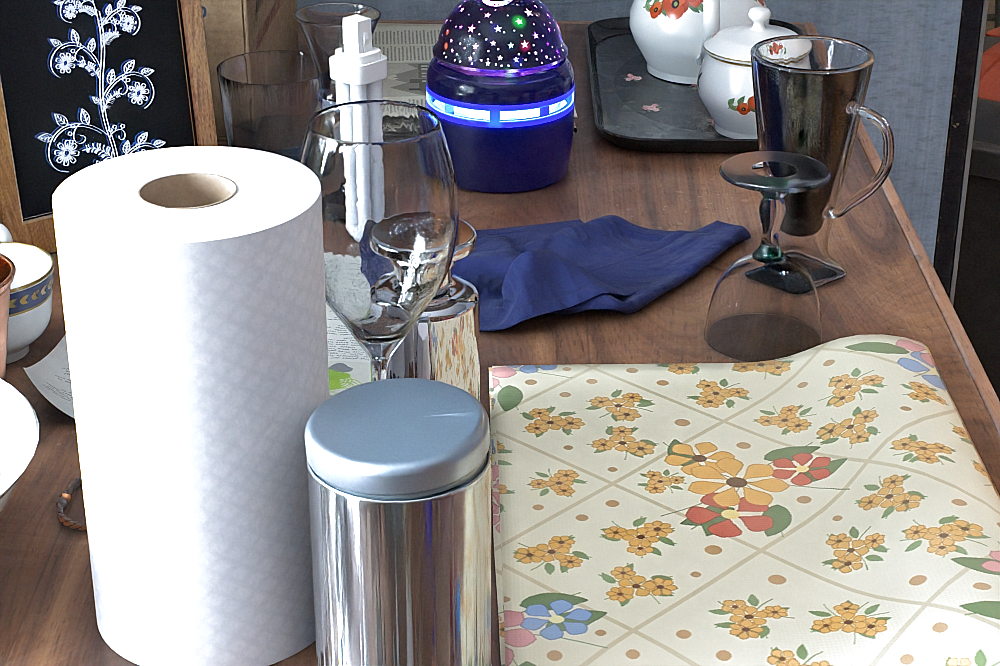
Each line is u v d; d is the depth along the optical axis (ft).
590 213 4.829
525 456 3.662
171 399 2.817
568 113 4.955
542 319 4.253
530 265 4.211
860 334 4.186
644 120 5.450
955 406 3.795
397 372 3.581
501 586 3.261
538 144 4.898
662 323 4.235
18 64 4.434
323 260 2.945
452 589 2.836
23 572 3.308
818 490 3.531
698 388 3.922
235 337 2.794
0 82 4.389
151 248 2.712
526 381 3.950
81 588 3.263
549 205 4.878
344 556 2.808
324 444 2.778
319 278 2.913
